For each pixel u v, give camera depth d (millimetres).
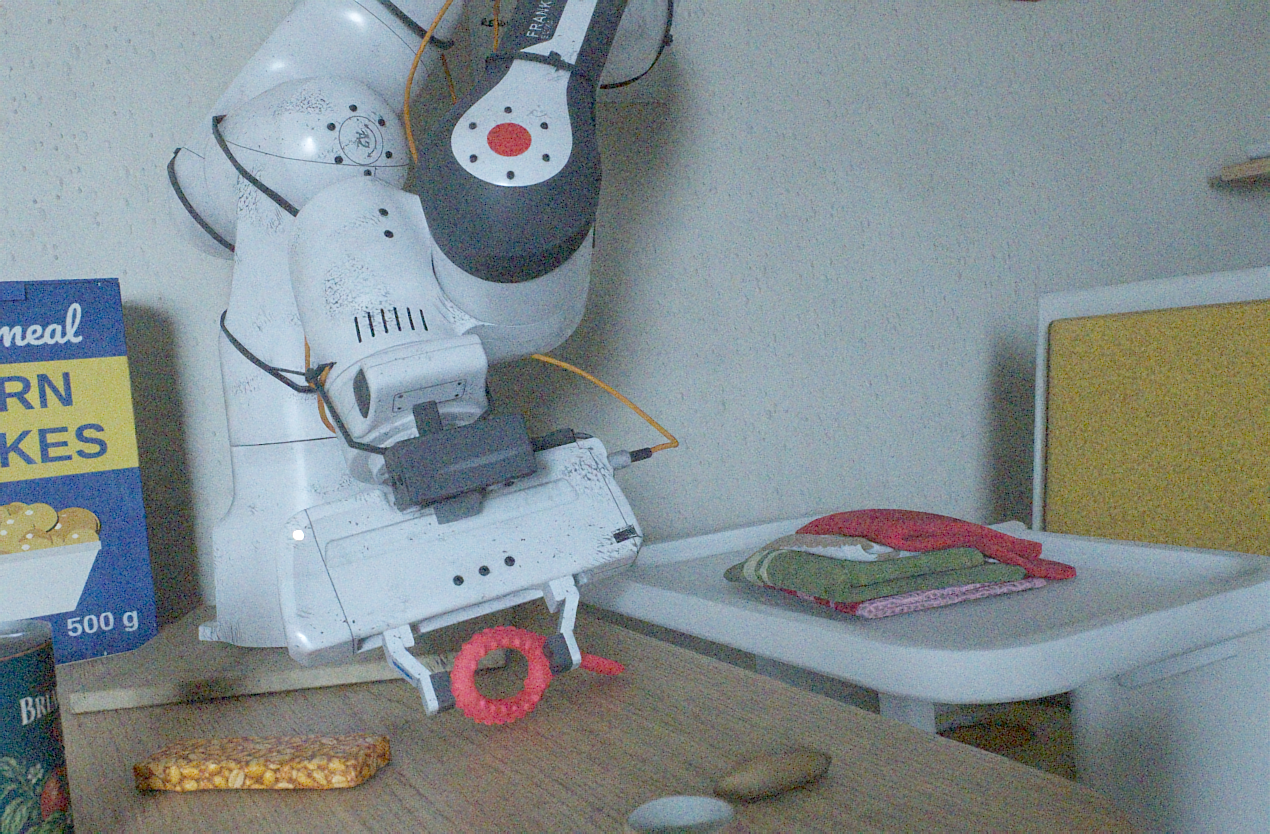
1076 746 707
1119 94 1598
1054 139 1541
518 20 681
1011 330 1506
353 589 609
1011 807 459
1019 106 1511
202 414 1047
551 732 606
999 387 1497
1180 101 1656
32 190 983
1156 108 1633
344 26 846
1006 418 1503
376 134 762
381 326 660
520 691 643
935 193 1446
